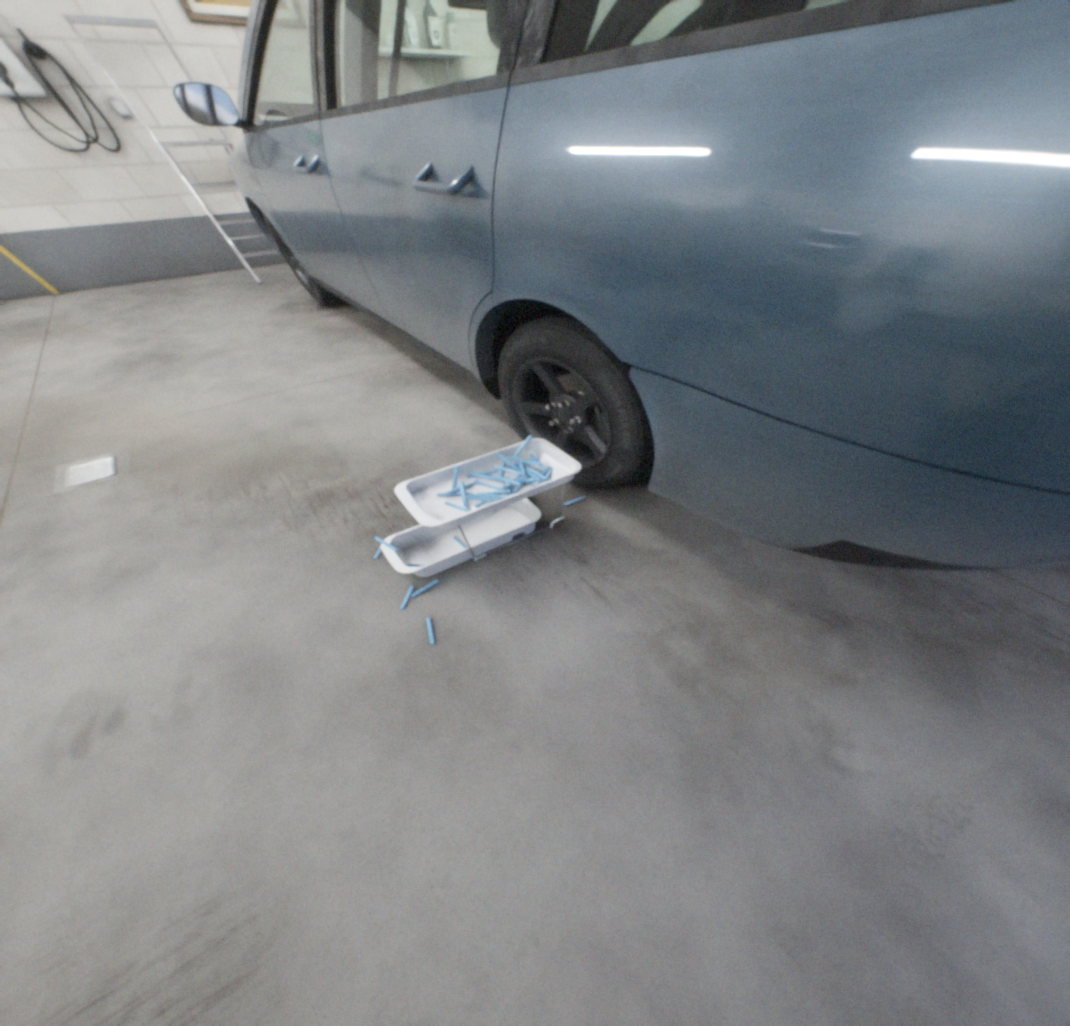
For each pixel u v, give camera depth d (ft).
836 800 2.036
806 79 1.000
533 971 1.642
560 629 2.763
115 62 7.108
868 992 1.586
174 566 3.238
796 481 1.726
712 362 1.603
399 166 2.540
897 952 1.660
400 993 1.607
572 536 3.391
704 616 2.814
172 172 8.533
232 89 8.008
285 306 8.140
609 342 1.946
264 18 3.432
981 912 1.739
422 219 2.659
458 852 1.918
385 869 1.879
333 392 5.376
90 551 3.375
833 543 1.980
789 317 1.284
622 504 3.667
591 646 2.668
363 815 2.030
